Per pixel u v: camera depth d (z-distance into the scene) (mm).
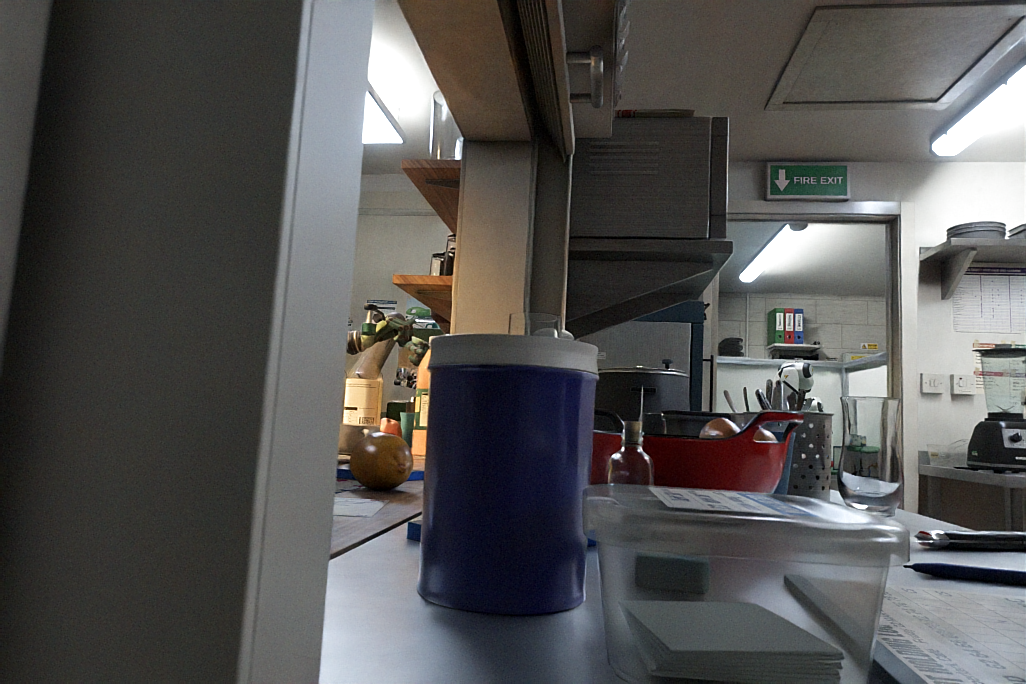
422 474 1015
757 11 2031
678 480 700
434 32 1079
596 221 1599
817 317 6249
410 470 842
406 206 4636
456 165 1652
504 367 349
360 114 241
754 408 5233
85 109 199
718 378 5296
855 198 3077
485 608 338
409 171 1693
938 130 2742
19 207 184
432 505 364
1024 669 283
